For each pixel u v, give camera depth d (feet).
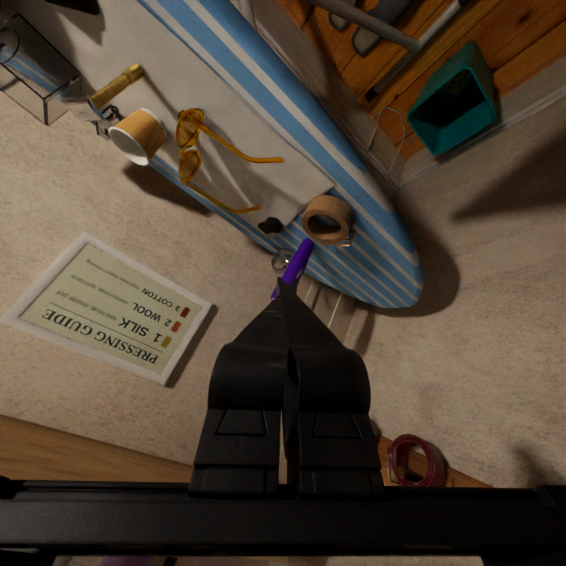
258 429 0.193
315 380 0.205
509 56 2.458
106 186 1.742
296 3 2.754
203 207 2.084
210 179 1.522
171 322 1.811
